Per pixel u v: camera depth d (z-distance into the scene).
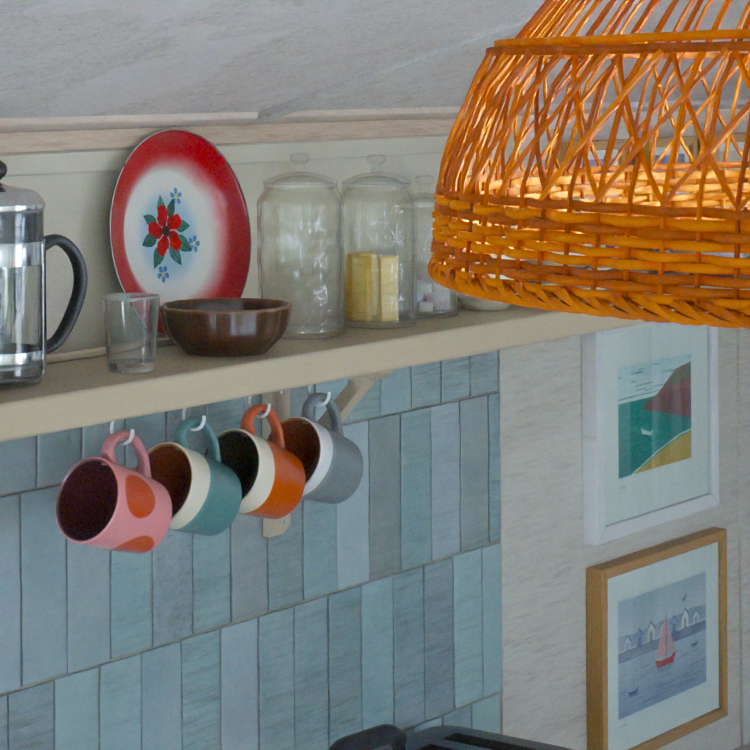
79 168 2.395
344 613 2.757
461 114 0.740
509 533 3.063
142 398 2.153
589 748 3.211
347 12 2.132
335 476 2.451
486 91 0.714
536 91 0.672
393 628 2.840
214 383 2.238
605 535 3.216
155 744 2.480
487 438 3.014
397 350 2.487
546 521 3.139
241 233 2.566
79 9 1.860
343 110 2.714
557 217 0.634
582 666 3.209
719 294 0.593
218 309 2.433
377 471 2.815
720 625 3.493
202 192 2.544
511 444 3.071
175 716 2.505
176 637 2.509
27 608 2.327
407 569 2.868
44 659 2.345
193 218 2.531
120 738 2.435
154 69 2.190
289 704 2.668
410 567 2.870
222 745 2.570
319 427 2.453
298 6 2.052
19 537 2.323
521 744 2.752
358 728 2.775
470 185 0.685
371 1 2.106
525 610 3.092
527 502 3.101
